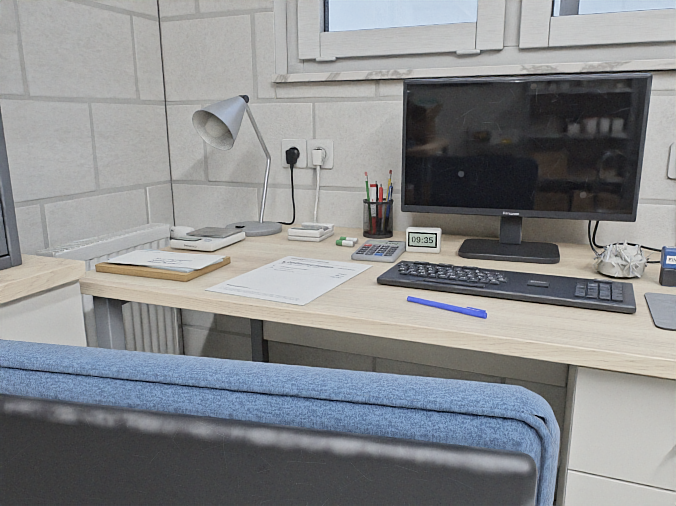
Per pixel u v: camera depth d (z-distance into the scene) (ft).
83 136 5.010
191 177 6.034
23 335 3.083
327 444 1.013
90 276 3.770
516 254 4.119
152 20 5.688
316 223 5.102
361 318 2.953
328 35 5.314
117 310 3.892
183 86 5.829
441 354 5.119
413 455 0.980
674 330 2.742
